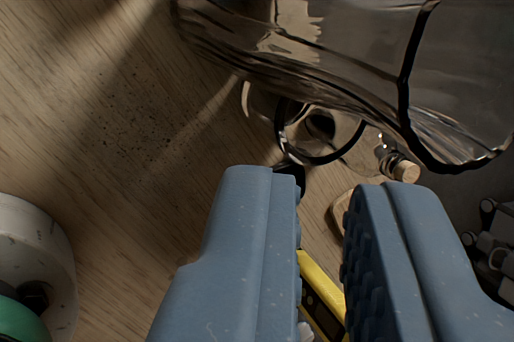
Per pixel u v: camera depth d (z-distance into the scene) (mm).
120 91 285
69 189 294
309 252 411
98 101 282
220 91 315
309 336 348
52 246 262
